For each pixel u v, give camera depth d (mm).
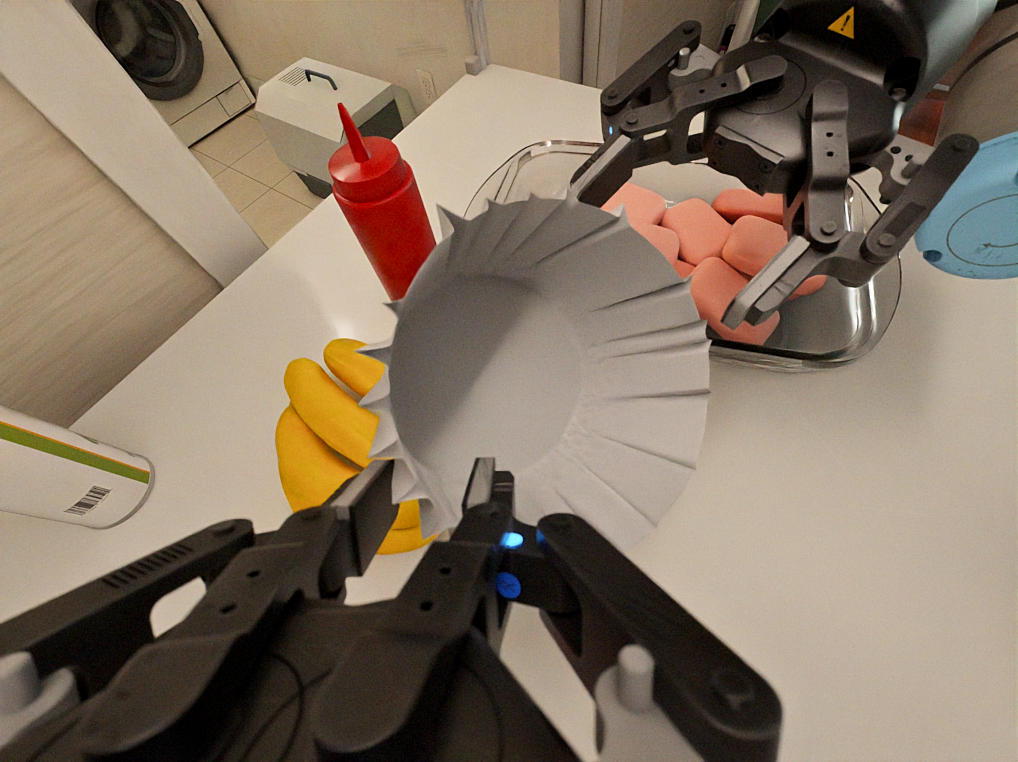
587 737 265
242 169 2039
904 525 303
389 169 264
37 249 379
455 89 623
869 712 258
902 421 338
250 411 398
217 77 2106
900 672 265
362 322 436
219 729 54
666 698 61
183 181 431
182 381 422
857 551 298
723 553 306
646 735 60
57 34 323
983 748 246
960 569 288
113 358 467
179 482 371
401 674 53
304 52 1820
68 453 310
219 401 407
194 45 1947
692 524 317
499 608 101
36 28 314
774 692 57
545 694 277
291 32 1771
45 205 370
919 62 168
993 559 289
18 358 402
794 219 185
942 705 256
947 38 164
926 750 248
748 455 336
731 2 1520
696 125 533
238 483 366
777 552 303
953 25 163
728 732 52
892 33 162
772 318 360
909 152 171
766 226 363
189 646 58
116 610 79
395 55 1541
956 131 204
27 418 295
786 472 328
